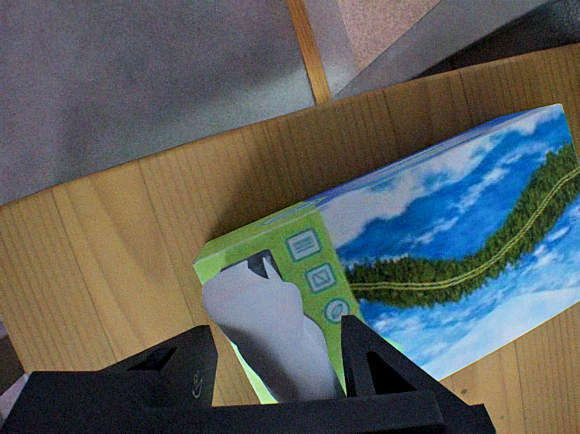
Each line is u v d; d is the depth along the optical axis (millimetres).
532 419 233
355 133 196
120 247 187
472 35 317
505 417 230
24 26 915
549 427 236
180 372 88
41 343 187
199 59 988
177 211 189
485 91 203
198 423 65
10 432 63
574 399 237
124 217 186
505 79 203
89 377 74
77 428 64
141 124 988
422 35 395
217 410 67
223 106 1010
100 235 185
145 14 956
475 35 313
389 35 1045
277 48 1011
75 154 974
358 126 196
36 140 955
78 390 71
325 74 1035
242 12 988
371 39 1040
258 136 190
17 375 229
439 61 382
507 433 232
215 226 192
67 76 947
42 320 186
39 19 918
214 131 1015
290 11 1000
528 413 232
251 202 193
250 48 1002
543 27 256
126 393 71
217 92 1004
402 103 197
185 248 191
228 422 65
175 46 976
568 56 207
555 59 206
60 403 69
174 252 191
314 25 1016
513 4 258
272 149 191
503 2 267
